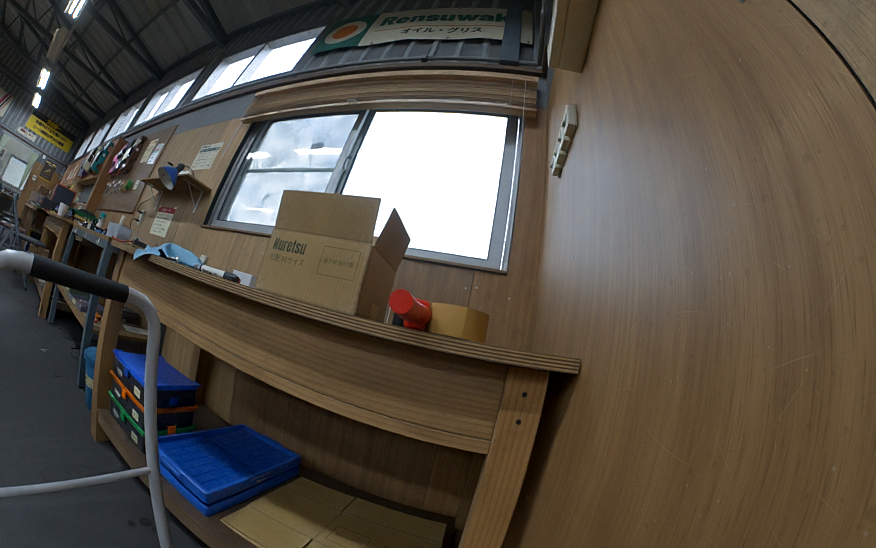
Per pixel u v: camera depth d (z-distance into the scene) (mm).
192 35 2140
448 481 827
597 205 382
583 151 483
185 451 536
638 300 222
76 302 816
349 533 543
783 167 67
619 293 268
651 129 210
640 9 189
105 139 2634
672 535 84
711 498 73
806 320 54
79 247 1642
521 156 1170
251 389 1011
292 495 643
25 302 764
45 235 1208
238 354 464
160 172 1102
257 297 438
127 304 1302
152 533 316
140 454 455
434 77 1261
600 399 255
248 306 488
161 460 449
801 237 60
